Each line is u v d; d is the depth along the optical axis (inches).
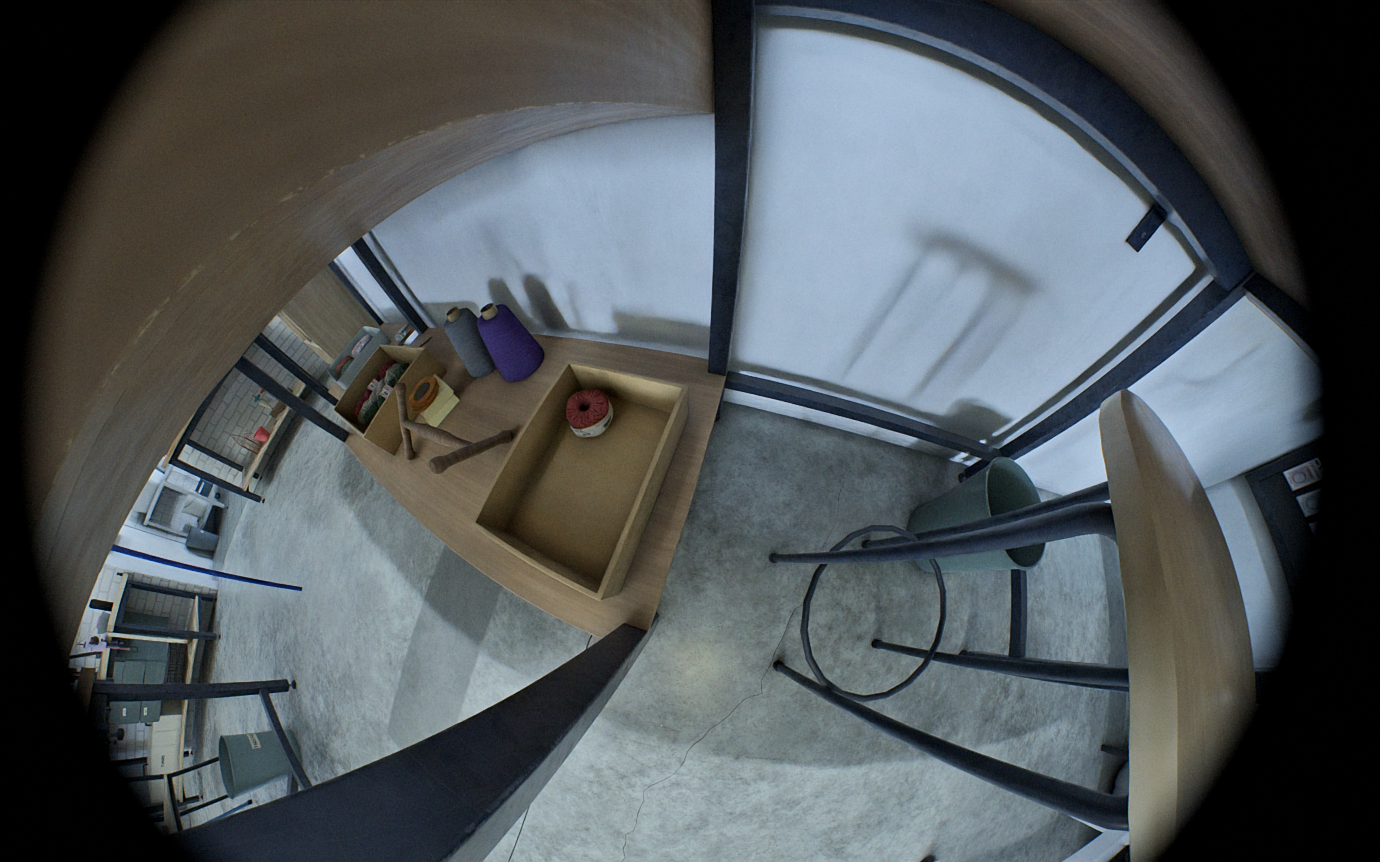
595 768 12.02
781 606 19.21
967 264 9.10
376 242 19.66
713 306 16.53
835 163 8.71
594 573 14.73
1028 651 9.59
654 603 13.96
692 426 19.82
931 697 11.51
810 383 23.40
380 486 27.03
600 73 2.07
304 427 37.13
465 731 2.06
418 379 22.18
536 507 17.02
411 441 19.54
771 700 14.94
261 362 27.60
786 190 11.03
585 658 7.07
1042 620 10.57
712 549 22.37
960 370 14.85
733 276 14.20
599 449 19.01
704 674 16.81
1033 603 12.17
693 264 17.32
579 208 15.18
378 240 19.35
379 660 14.82
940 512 16.39
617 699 15.84
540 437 18.18
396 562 21.57
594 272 20.12
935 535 11.77
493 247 19.40
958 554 5.04
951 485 22.14
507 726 2.66
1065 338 7.26
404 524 24.16
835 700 8.42
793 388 21.84
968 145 4.46
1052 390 10.31
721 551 22.22
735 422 28.68
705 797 10.24
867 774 8.96
